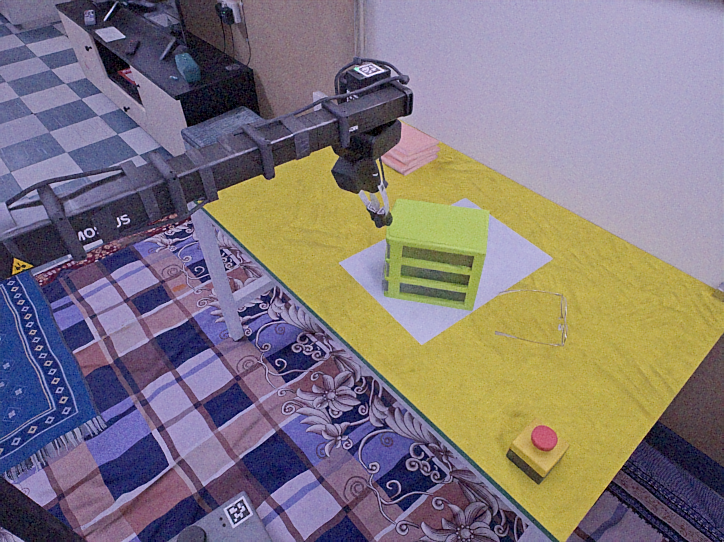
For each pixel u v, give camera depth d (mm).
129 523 1473
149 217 517
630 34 1001
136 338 1943
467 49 1312
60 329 1971
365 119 630
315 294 1108
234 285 2139
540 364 982
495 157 1419
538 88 1212
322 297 1102
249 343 1927
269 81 2418
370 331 1037
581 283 1134
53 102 3278
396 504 1514
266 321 2003
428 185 1393
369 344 1014
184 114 2337
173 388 1788
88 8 3030
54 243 473
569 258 1191
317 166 1456
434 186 1390
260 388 1790
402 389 942
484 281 1137
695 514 1496
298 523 1475
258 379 1816
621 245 1224
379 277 1145
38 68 3635
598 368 976
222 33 2542
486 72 1302
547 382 953
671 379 959
